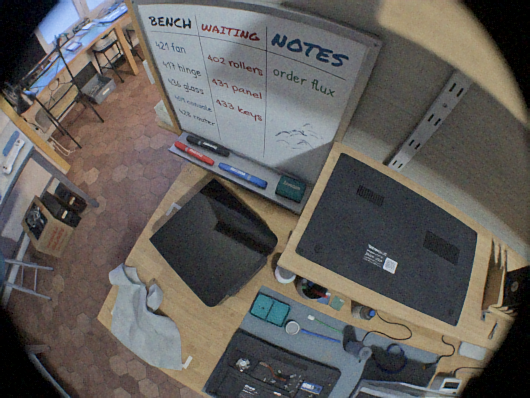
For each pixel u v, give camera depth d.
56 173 1.175
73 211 1.632
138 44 2.567
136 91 2.180
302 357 0.663
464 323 0.290
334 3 0.219
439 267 0.332
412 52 0.221
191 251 0.687
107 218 1.669
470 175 0.312
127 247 1.590
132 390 1.181
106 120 2.048
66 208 1.476
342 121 0.376
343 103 0.346
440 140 0.304
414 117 0.303
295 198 0.593
